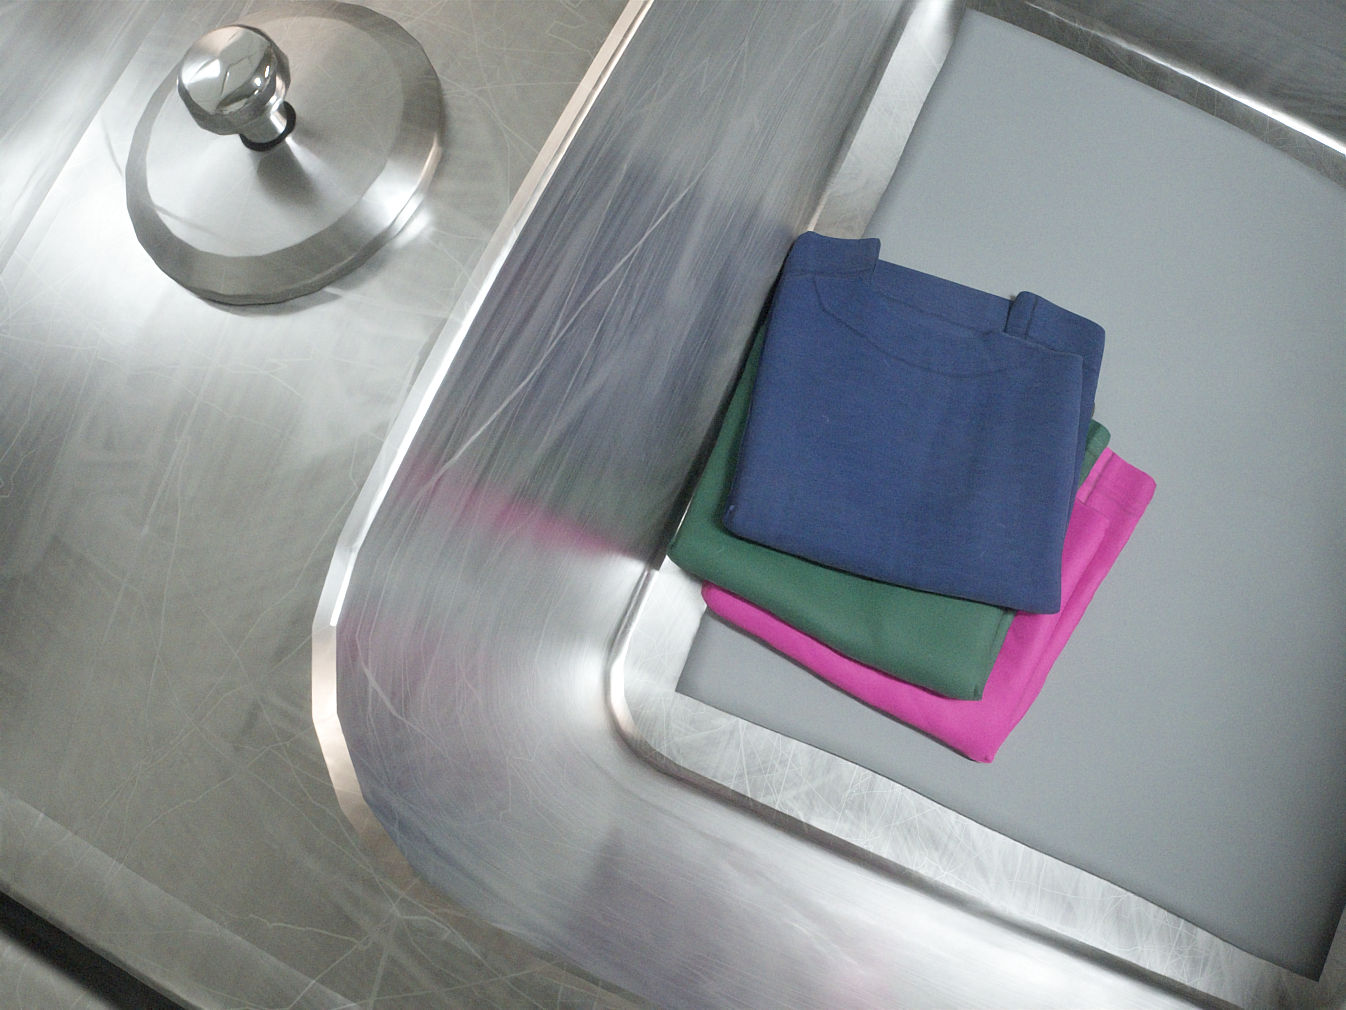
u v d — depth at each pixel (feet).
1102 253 1.471
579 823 0.769
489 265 0.502
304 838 0.450
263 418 0.483
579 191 0.564
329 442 0.481
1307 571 1.387
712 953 0.574
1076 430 1.333
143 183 0.485
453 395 0.519
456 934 0.443
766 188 1.098
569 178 0.541
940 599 1.311
